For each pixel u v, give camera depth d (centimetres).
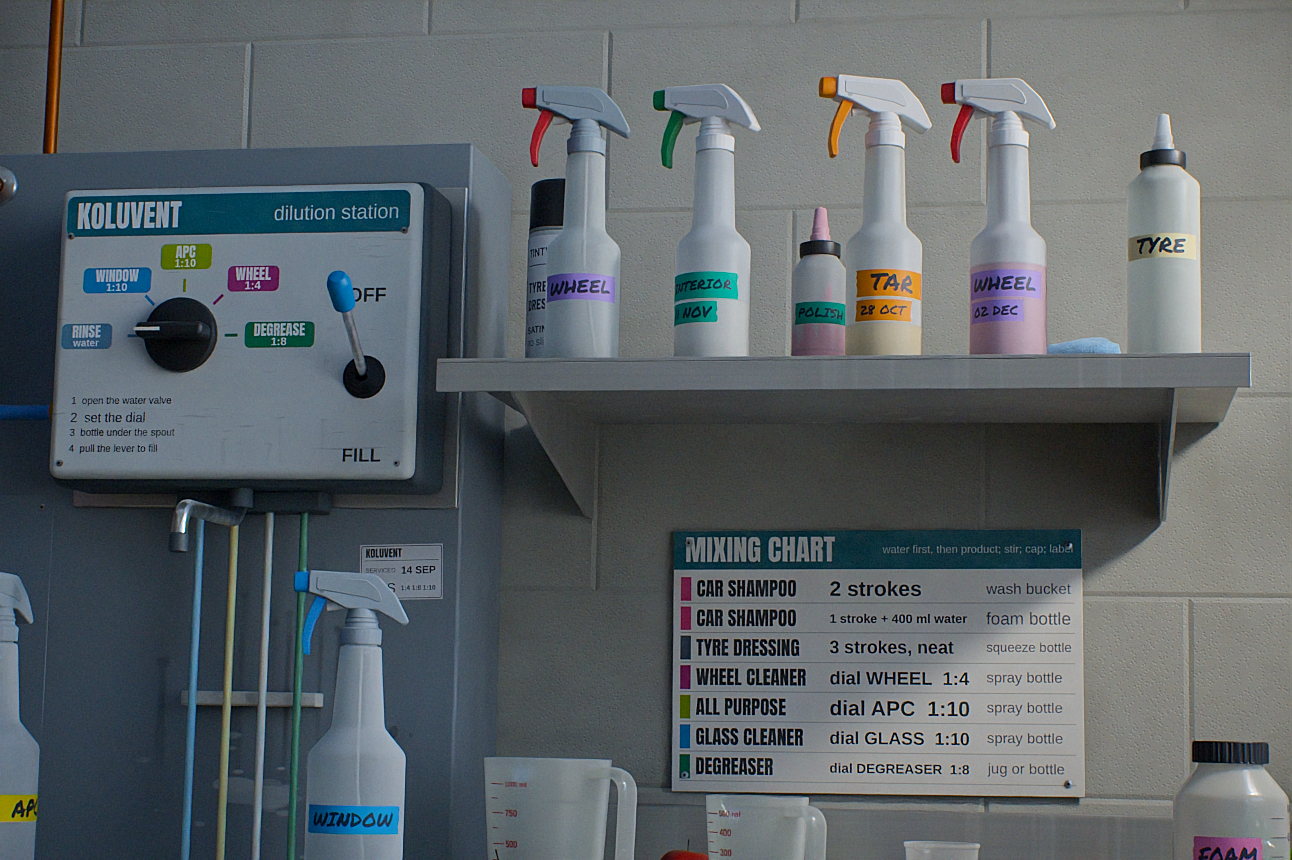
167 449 234.6
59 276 251.4
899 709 247.5
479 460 247.4
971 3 256.4
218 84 270.6
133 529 246.3
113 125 272.3
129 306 237.2
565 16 264.4
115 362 236.7
